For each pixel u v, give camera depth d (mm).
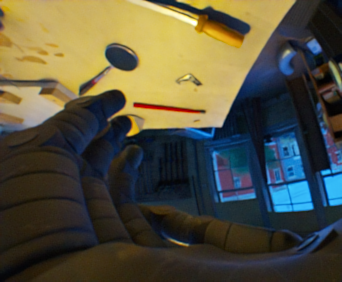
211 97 405
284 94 2178
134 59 151
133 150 63
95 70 110
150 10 98
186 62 233
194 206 1719
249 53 273
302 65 1556
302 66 1577
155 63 194
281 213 1768
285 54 1131
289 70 1382
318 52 1320
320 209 1573
